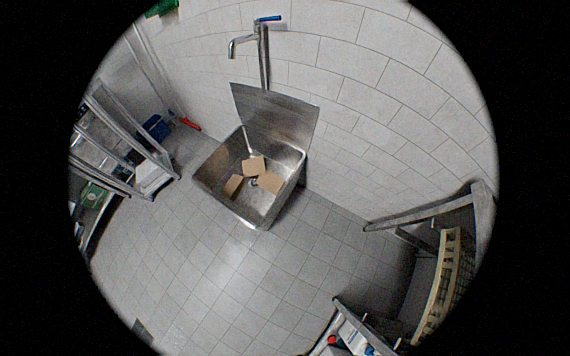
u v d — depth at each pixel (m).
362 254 0.871
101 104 0.631
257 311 0.688
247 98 0.608
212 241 0.906
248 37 0.269
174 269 0.772
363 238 0.929
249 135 0.883
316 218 1.009
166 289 0.683
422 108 0.249
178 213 0.988
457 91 0.149
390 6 0.113
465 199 0.247
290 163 0.901
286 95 0.489
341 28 0.214
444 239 0.319
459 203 0.269
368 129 0.421
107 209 0.919
